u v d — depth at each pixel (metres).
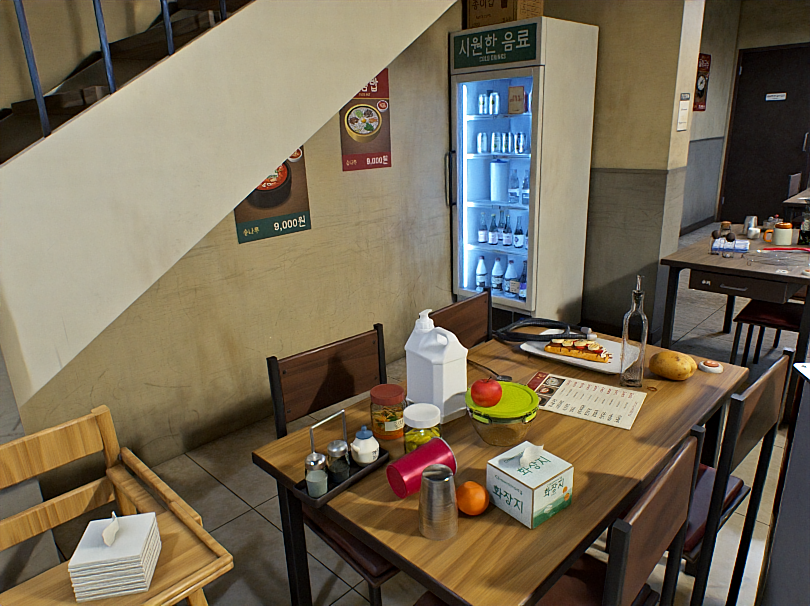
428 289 3.679
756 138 7.032
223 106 1.535
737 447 1.230
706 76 6.441
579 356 1.713
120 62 2.105
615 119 3.448
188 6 2.180
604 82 3.440
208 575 0.920
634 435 1.309
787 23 6.547
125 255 1.427
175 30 1.644
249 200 2.637
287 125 1.687
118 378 2.365
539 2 3.322
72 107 1.498
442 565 0.949
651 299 3.562
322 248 2.998
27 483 1.324
